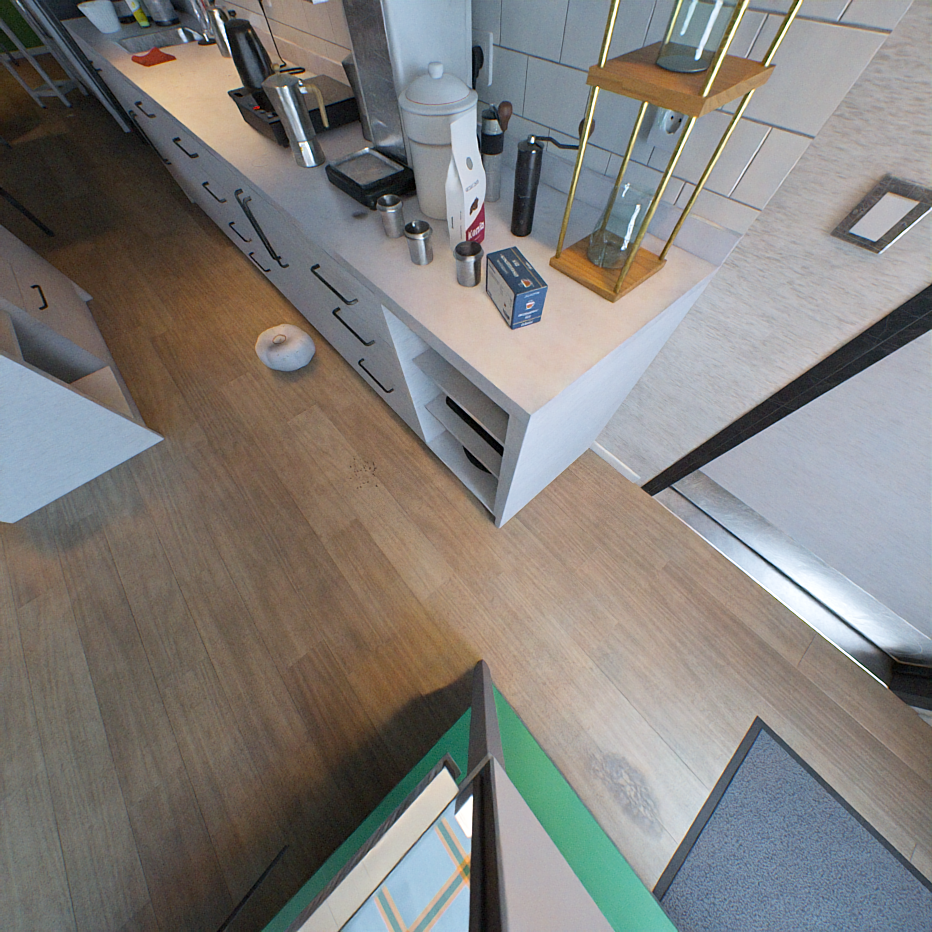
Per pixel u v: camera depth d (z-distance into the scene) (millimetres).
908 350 632
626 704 1058
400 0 591
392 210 698
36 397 1157
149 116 1377
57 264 2253
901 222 484
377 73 701
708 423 956
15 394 1116
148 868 907
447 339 598
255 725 1050
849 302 583
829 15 431
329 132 1037
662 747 1006
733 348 777
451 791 368
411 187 822
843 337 617
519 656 1125
